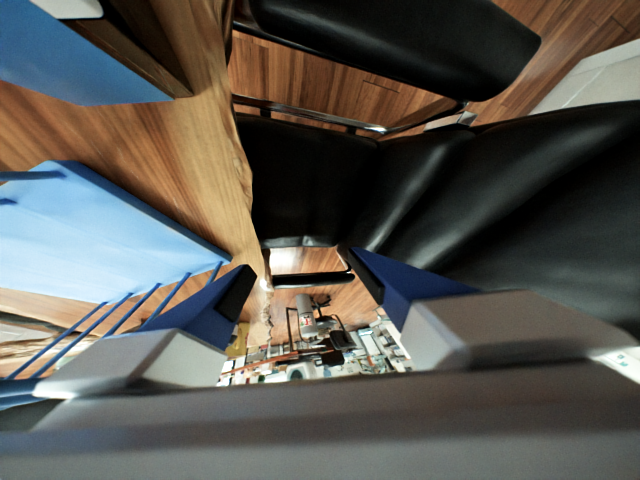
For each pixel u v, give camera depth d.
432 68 0.148
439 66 0.146
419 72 0.151
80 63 0.056
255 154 0.300
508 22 0.130
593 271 0.135
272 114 0.580
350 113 0.617
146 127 0.097
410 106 0.632
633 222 0.118
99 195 0.109
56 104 0.084
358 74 0.536
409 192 0.281
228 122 0.103
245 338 0.395
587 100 0.600
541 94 0.679
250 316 0.406
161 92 0.080
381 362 3.909
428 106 0.276
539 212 0.159
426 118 0.278
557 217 0.148
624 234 0.121
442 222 0.243
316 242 0.551
